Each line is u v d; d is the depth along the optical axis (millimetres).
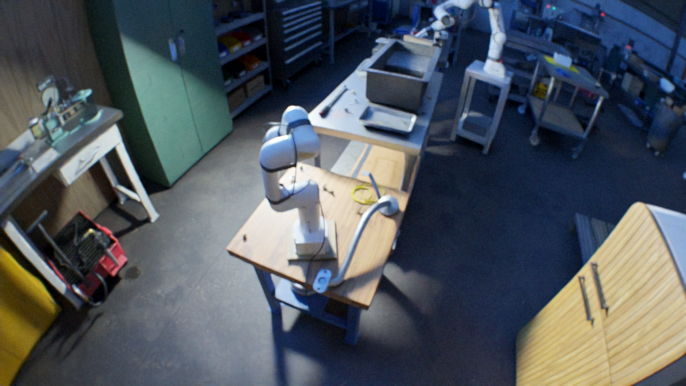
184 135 2268
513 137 2986
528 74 3156
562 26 3643
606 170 2624
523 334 1309
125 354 1242
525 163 2636
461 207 2187
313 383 1273
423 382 1271
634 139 3304
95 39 1506
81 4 1305
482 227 2038
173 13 1733
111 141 1492
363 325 1519
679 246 510
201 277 1693
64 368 1054
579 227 1833
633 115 4080
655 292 514
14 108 1079
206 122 2482
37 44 1101
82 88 1589
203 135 2493
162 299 1547
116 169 2109
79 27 1374
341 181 1440
